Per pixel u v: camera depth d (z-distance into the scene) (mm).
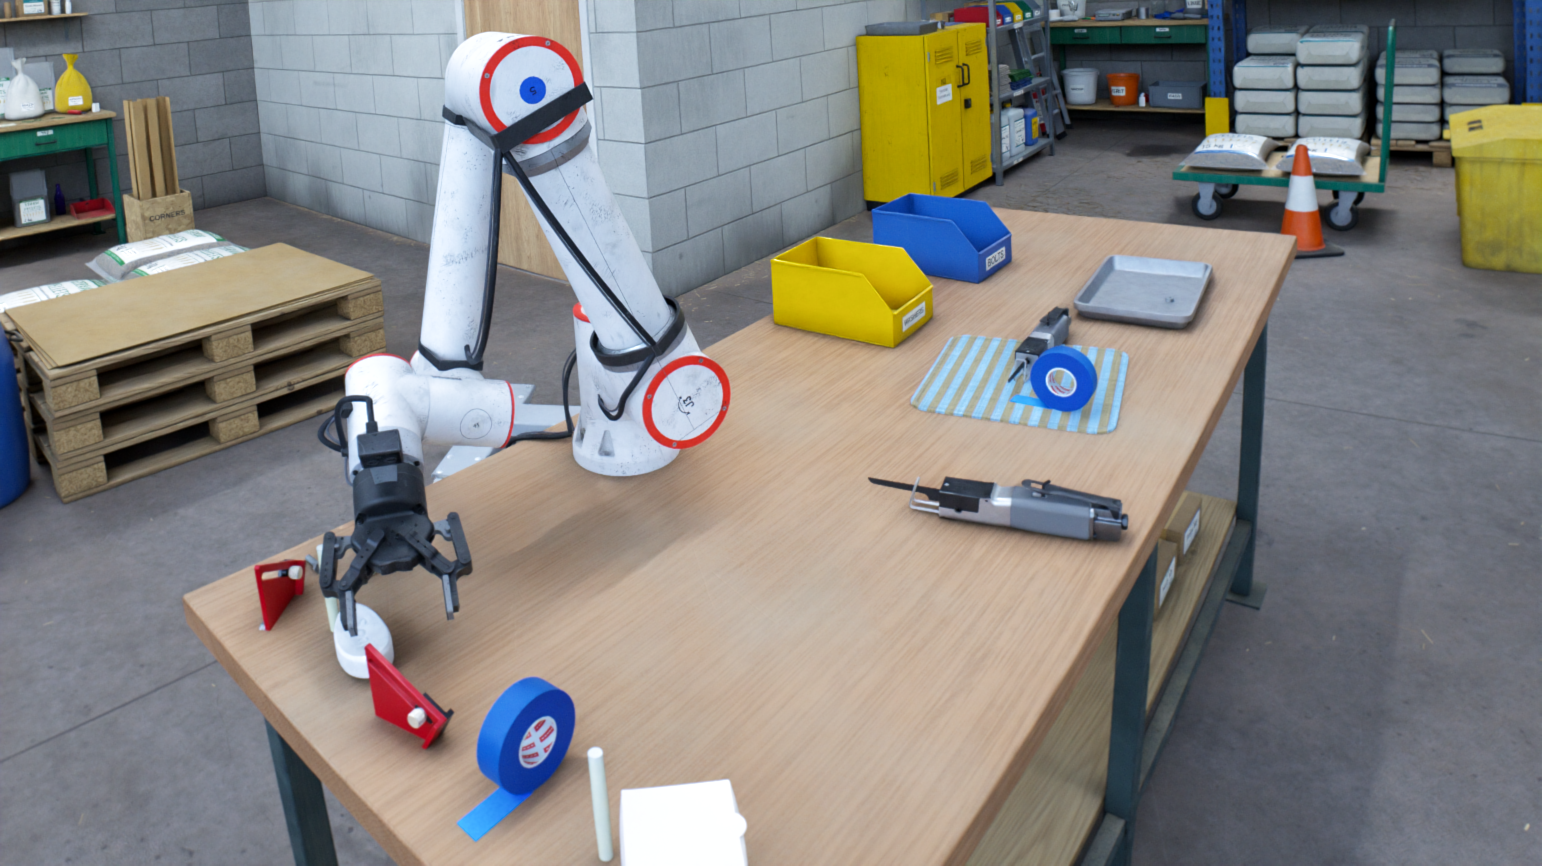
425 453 2894
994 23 5682
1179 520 1718
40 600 2094
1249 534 1788
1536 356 2598
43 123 5238
